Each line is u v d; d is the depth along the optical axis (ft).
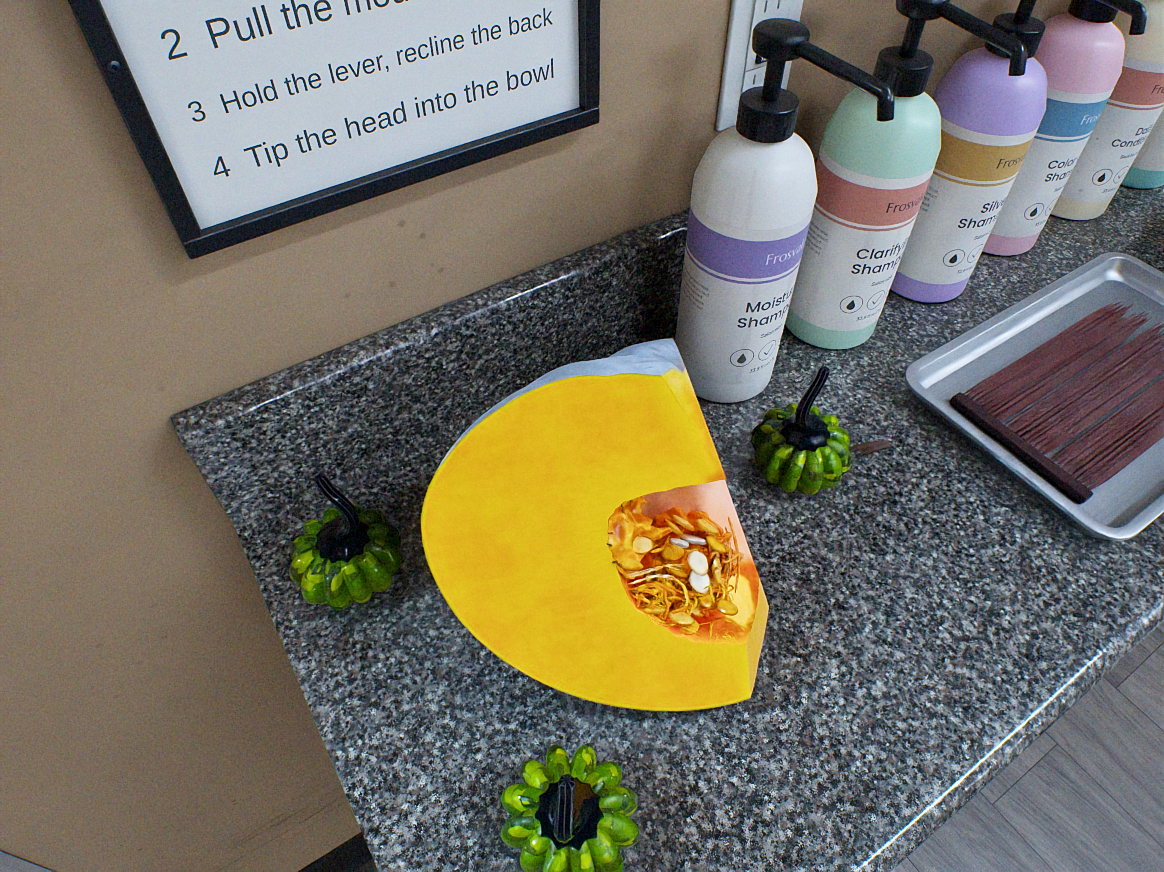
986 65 1.843
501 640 1.386
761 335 1.859
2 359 1.326
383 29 1.309
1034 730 1.470
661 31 1.660
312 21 1.237
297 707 2.636
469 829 1.363
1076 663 1.548
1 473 1.463
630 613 1.387
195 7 1.132
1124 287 2.337
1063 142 2.146
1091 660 1.552
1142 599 1.641
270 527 1.796
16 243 1.220
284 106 1.301
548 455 1.299
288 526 1.797
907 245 2.211
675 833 1.356
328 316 1.661
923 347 2.182
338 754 1.451
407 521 1.804
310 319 1.640
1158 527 1.770
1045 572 1.695
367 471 1.902
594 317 2.048
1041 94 1.844
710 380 1.980
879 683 1.533
